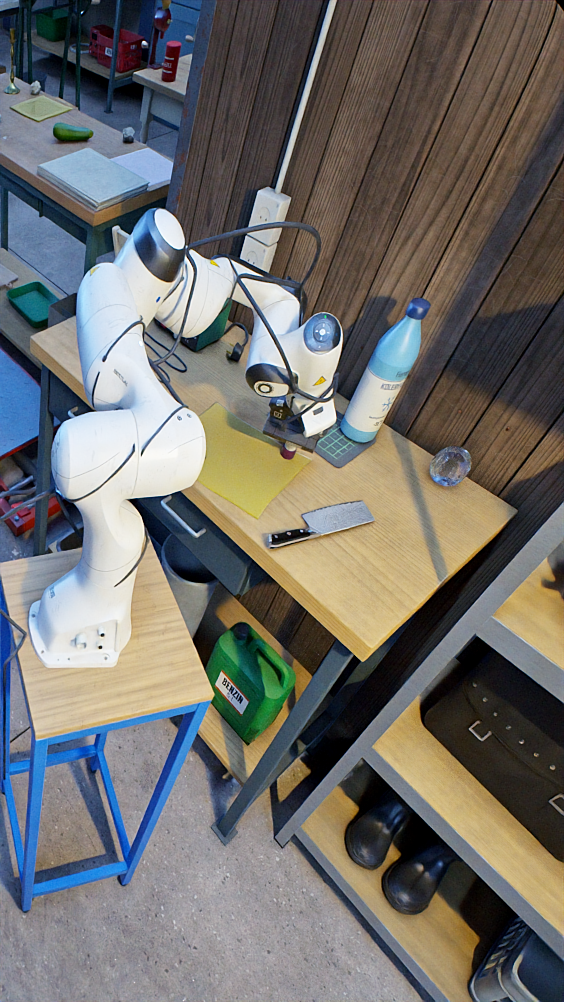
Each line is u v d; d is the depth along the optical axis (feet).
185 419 2.686
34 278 11.107
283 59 4.458
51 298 10.521
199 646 6.548
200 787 6.399
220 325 5.305
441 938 5.138
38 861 5.997
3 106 9.236
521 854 4.122
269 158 4.803
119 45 17.477
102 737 5.935
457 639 3.669
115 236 7.265
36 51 21.611
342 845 5.569
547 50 3.275
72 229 8.041
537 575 3.617
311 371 3.575
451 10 3.573
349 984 5.379
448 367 4.282
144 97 11.457
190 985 5.385
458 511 4.216
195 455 2.698
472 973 4.996
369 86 4.068
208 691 3.452
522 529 4.272
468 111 3.688
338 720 6.410
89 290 2.938
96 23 19.550
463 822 4.243
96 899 5.794
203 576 6.280
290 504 4.273
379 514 4.210
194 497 4.437
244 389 5.037
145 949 5.549
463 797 4.342
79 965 5.483
